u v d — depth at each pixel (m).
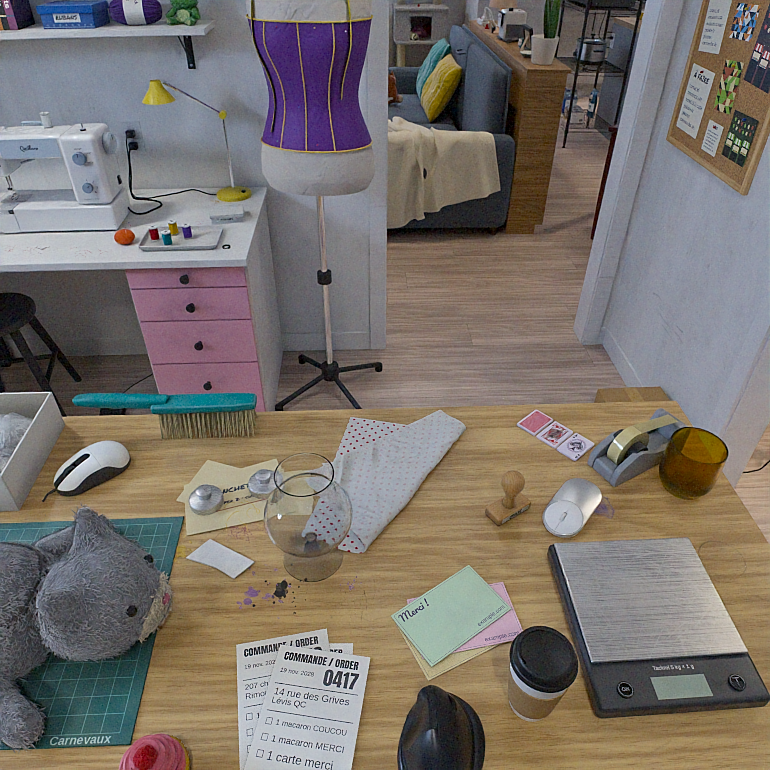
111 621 0.624
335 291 2.575
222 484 0.892
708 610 0.702
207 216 2.048
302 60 1.659
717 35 1.822
